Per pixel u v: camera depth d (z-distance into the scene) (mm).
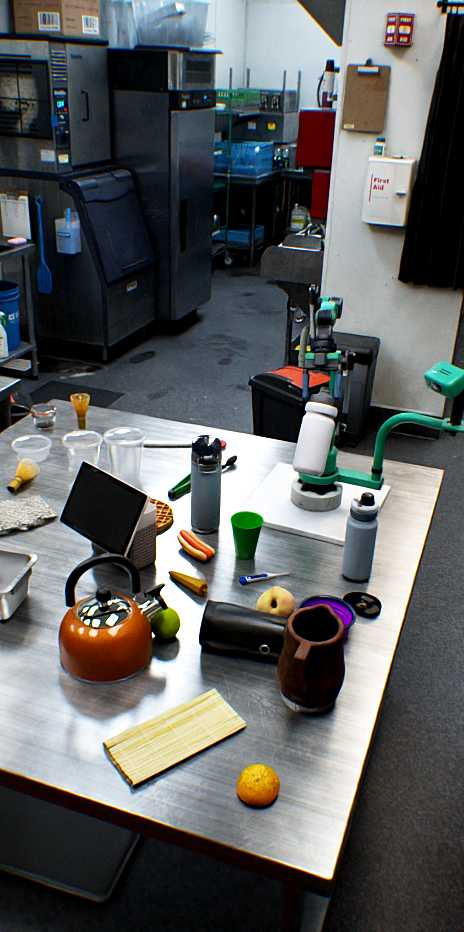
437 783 2453
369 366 4406
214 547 2021
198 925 1771
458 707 2751
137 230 5776
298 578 1914
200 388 5350
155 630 1662
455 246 4209
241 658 1647
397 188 4104
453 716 2712
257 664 1633
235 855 1255
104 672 1548
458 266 4192
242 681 1586
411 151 4132
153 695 1541
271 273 4693
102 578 1881
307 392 1801
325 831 1282
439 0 3808
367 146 4192
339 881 2143
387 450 4595
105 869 1883
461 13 3800
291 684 1480
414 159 4132
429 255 4293
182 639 1694
